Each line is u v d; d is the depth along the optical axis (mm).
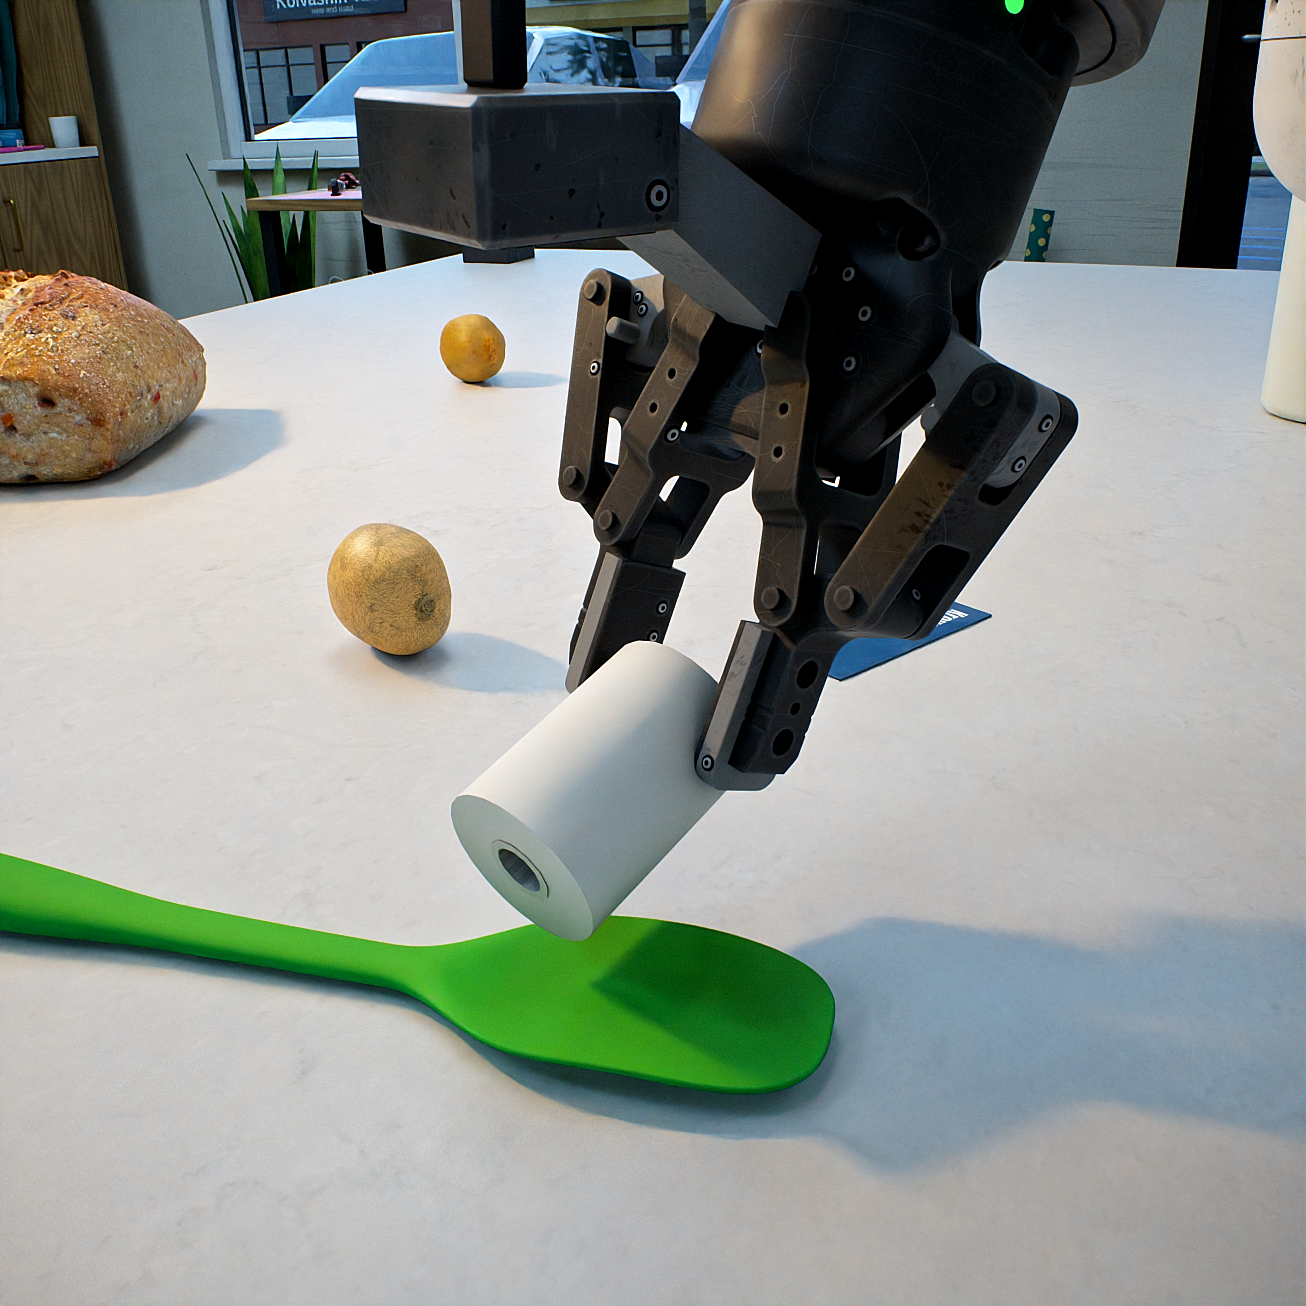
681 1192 232
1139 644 452
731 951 286
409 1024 277
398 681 440
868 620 244
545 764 262
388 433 767
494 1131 247
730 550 555
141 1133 248
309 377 932
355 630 449
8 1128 250
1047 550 545
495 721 410
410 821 355
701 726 276
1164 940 296
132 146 3983
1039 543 553
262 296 3516
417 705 422
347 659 459
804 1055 256
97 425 664
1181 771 368
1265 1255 214
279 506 635
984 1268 215
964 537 243
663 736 270
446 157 196
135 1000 286
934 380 245
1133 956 291
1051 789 361
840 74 232
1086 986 282
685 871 329
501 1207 230
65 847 346
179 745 400
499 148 191
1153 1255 215
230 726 412
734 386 275
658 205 213
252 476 688
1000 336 1008
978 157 238
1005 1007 276
